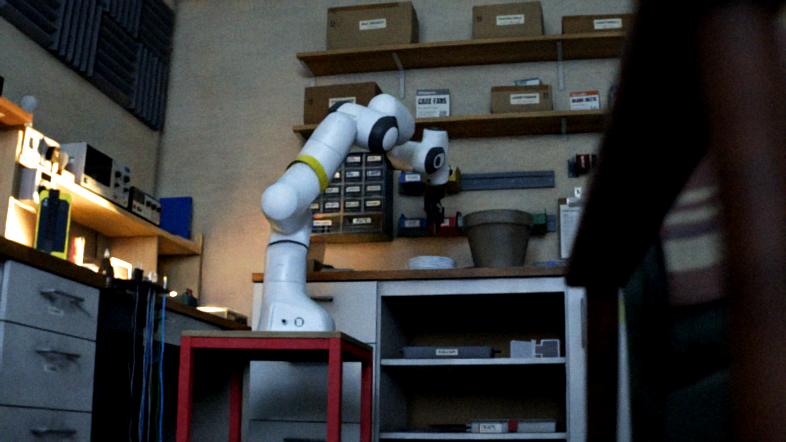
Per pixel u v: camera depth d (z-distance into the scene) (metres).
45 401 1.775
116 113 3.349
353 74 3.619
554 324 3.166
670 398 0.812
